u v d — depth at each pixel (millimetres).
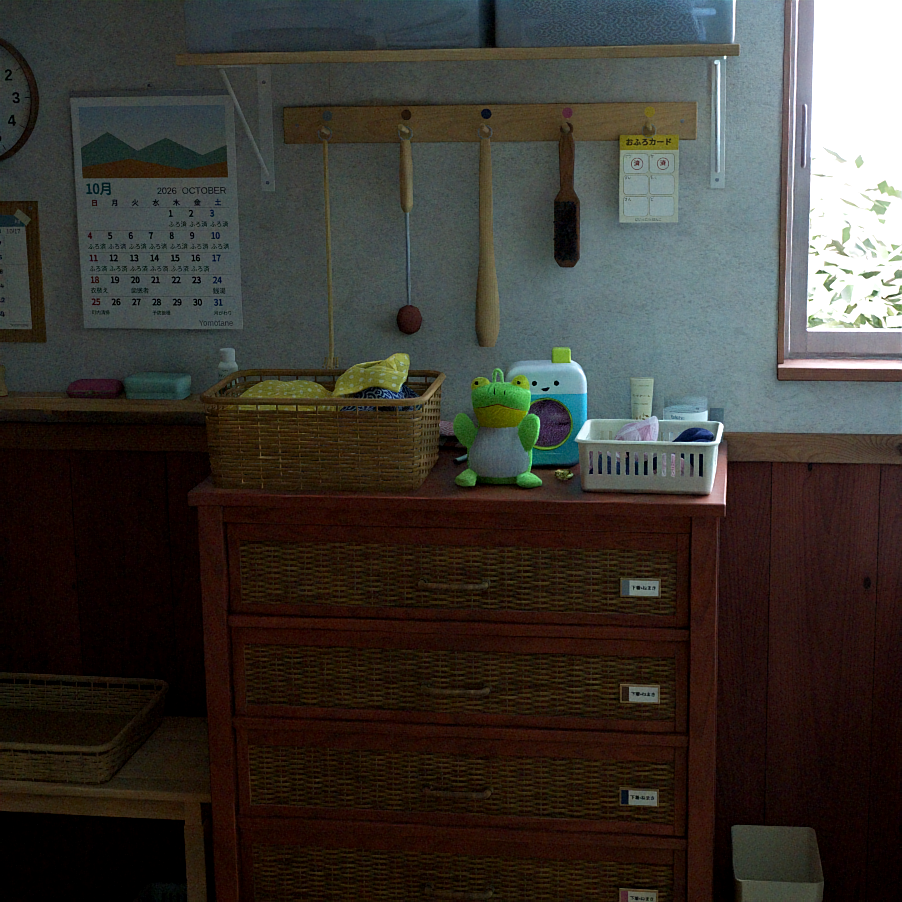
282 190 3225
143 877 3552
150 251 3277
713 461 2765
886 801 3284
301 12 2803
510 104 3116
